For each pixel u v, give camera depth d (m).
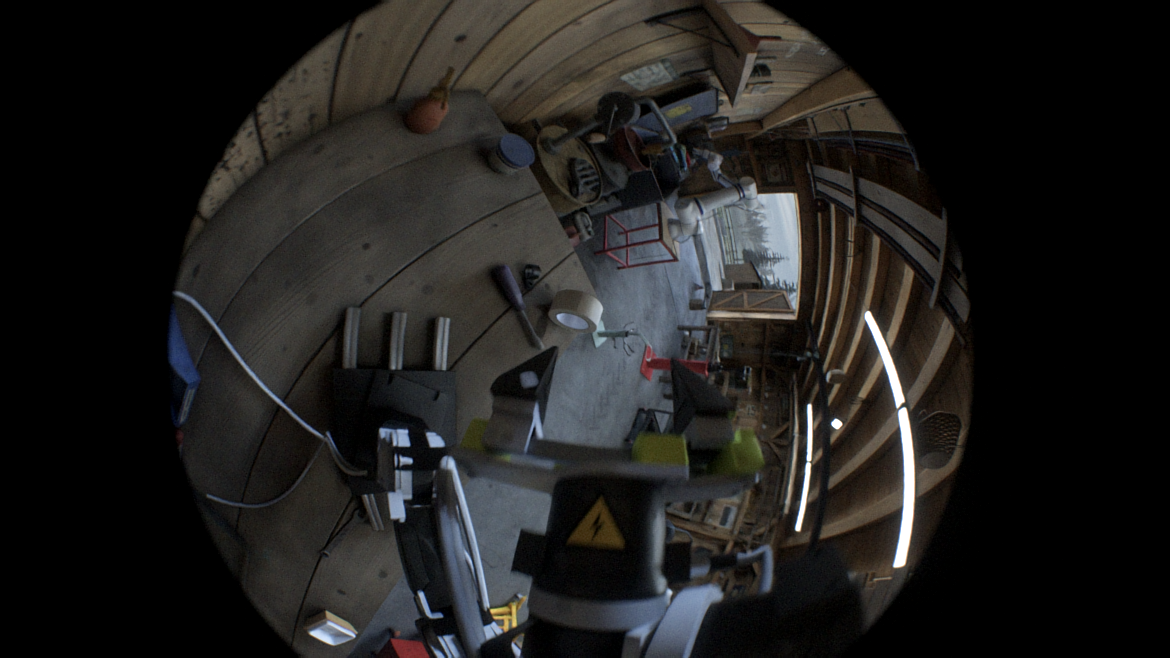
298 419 0.159
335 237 0.191
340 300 0.219
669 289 3.683
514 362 0.476
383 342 0.280
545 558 0.066
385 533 0.252
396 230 0.267
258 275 0.093
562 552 0.063
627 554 0.058
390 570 0.234
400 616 0.625
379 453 0.171
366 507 0.224
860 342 1.588
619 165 0.907
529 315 0.496
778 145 2.096
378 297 0.266
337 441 0.217
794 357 5.370
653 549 0.061
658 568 0.057
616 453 0.101
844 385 2.139
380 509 0.256
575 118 0.756
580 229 1.331
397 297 0.290
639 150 0.830
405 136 0.217
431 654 0.054
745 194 1.137
